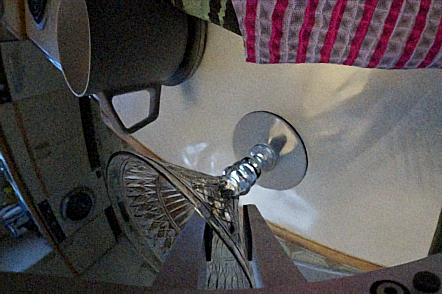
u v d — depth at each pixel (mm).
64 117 939
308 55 140
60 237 917
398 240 221
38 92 655
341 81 173
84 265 1170
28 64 538
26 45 492
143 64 117
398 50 143
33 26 164
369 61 149
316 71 172
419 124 181
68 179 1037
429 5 134
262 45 124
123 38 91
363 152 191
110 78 94
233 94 181
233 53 169
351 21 130
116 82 101
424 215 209
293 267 67
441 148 187
